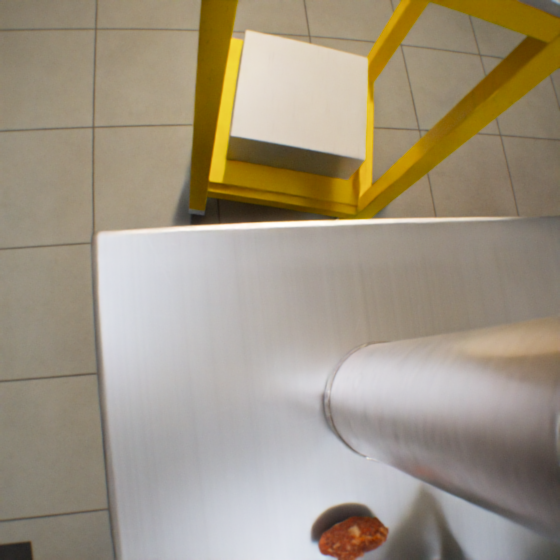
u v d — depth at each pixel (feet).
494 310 0.650
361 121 2.871
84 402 3.150
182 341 0.541
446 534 0.574
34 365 3.110
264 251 0.584
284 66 2.814
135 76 3.669
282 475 0.540
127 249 0.544
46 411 3.076
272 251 0.586
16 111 3.383
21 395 3.053
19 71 3.442
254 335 0.562
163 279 0.548
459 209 4.178
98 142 3.500
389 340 0.603
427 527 0.570
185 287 0.553
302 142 2.744
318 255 0.600
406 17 2.713
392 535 0.557
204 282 0.559
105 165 3.482
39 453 3.013
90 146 3.479
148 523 0.494
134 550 0.485
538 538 0.605
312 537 0.534
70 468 3.046
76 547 2.956
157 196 3.538
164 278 0.549
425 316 0.621
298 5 4.183
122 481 0.496
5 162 3.299
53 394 3.108
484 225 0.672
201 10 1.385
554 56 1.422
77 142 3.459
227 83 3.063
